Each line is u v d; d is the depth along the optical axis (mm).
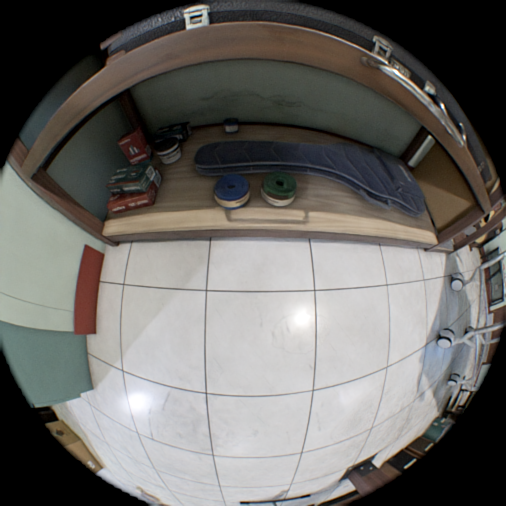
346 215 398
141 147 403
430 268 450
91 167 324
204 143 498
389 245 482
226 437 289
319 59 51
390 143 473
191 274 450
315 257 466
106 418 246
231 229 403
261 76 323
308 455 242
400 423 214
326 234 411
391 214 409
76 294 313
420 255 471
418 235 389
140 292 431
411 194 363
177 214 396
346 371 356
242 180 370
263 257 465
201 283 442
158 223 389
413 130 317
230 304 425
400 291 426
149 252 471
